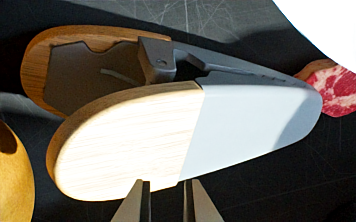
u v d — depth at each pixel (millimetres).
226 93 241
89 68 256
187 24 267
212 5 264
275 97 256
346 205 330
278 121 266
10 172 235
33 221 308
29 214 245
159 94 224
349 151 317
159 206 315
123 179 237
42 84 260
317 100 272
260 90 251
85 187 229
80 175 224
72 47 251
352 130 310
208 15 266
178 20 265
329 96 285
